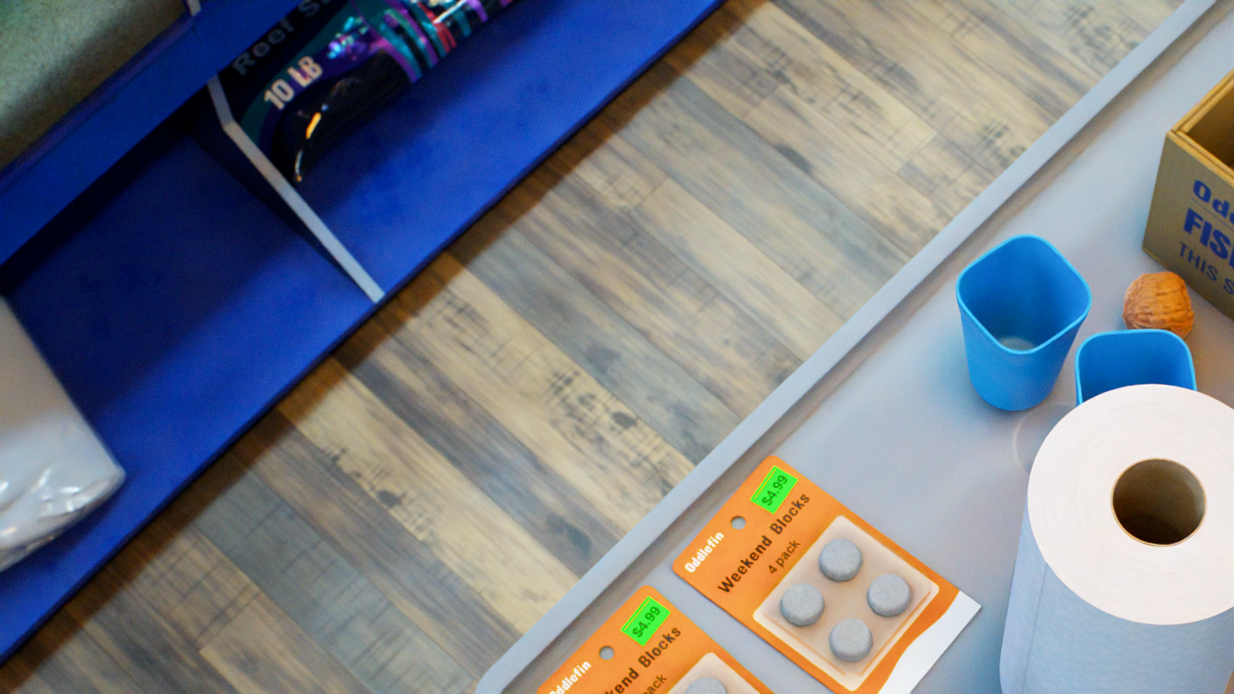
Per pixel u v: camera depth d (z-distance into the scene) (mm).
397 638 2280
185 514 2309
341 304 2348
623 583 1458
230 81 2375
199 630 2268
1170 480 1276
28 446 2209
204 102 2395
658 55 2480
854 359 1522
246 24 2170
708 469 1477
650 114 2500
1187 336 1545
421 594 2297
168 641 2262
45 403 2240
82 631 2259
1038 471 1250
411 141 2417
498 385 2380
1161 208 1510
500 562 2315
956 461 1503
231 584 2287
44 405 2238
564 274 2428
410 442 2352
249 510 2315
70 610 2266
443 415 2364
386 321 2396
